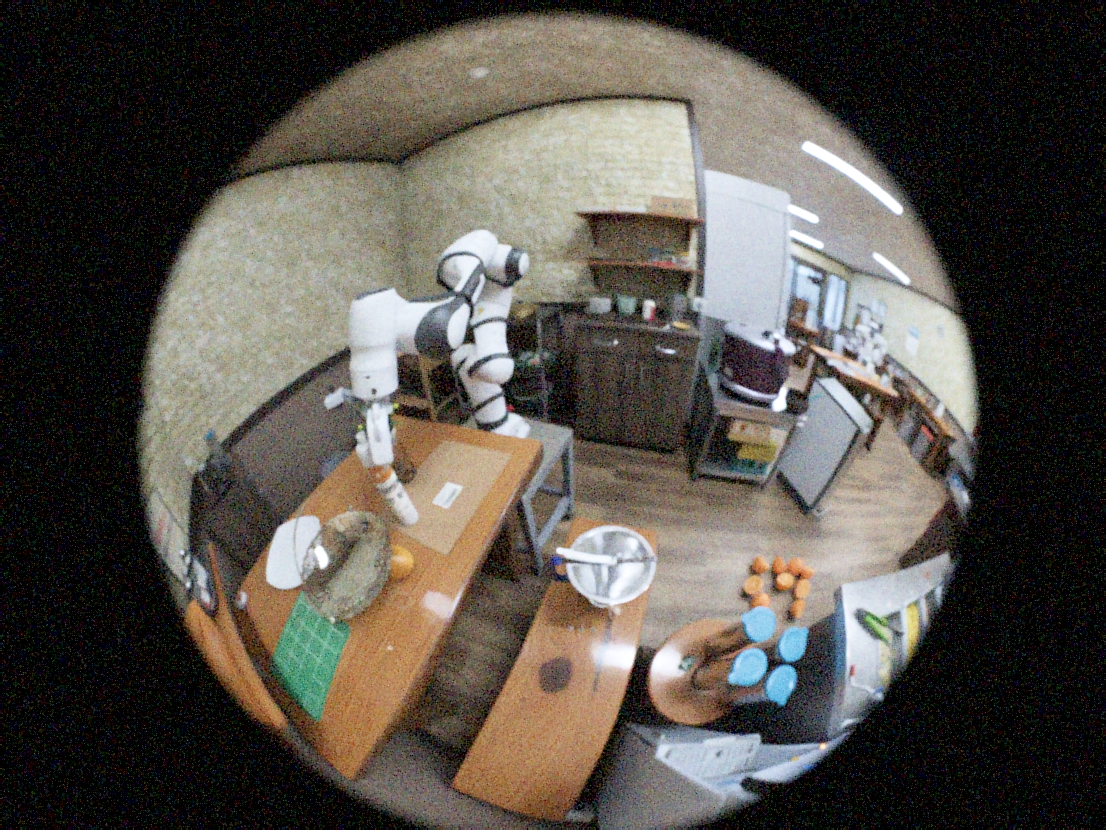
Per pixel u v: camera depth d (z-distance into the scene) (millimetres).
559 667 522
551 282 1708
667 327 1320
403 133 783
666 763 157
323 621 316
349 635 313
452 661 786
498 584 1124
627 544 604
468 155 1170
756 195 851
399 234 1667
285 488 1151
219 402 596
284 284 875
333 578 372
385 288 329
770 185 1375
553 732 354
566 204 1331
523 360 1823
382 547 441
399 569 422
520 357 1927
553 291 1745
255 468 904
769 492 1398
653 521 1370
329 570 384
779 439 1813
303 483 1313
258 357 849
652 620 927
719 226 1107
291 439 1204
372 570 405
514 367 1772
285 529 477
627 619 626
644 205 1201
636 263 1200
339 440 1641
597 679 484
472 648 850
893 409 1930
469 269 468
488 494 652
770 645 324
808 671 210
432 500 630
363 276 1507
